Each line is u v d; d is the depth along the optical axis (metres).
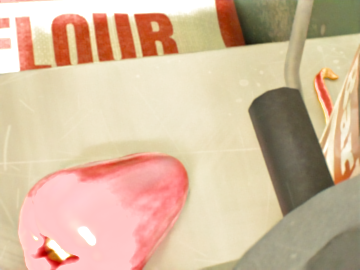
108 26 1.154
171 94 0.510
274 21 1.284
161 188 0.428
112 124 0.493
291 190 0.261
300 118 0.272
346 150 0.299
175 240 0.461
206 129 0.500
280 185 0.265
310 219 0.061
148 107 0.503
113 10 1.167
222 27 1.219
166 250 0.457
